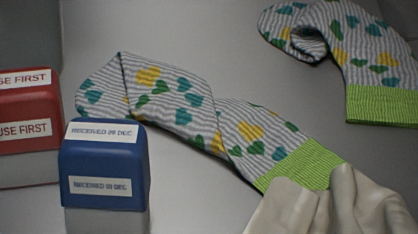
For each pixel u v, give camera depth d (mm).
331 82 760
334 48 775
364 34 794
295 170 666
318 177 660
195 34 819
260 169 667
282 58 789
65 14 848
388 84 746
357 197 556
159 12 849
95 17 843
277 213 568
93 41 812
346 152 690
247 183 663
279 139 694
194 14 846
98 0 867
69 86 759
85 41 812
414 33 967
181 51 798
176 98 711
